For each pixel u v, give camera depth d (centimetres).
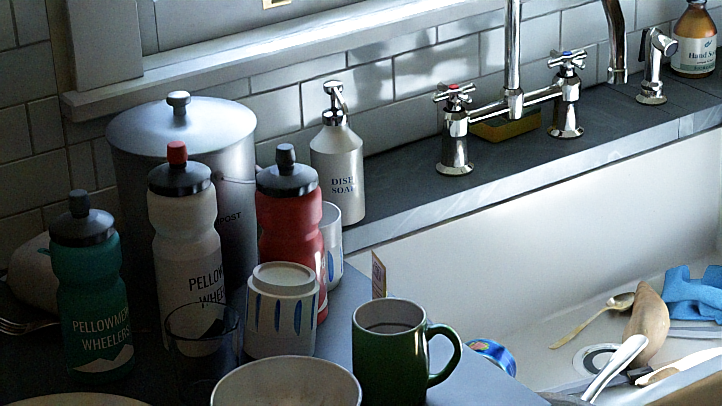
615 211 220.1
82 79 182.3
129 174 172.8
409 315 158.4
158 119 175.3
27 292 176.3
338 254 178.2
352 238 194.4
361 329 153.0
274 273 164.6
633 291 225.6
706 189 230.0
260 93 199.2
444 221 202.5
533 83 226.2
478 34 216.9
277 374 154.2
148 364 166.4
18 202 184.6
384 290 161.8
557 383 204.1
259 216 166.6
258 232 193.9
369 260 196.6
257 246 190.5
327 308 173.7
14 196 184.0
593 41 230.2
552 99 213.5
